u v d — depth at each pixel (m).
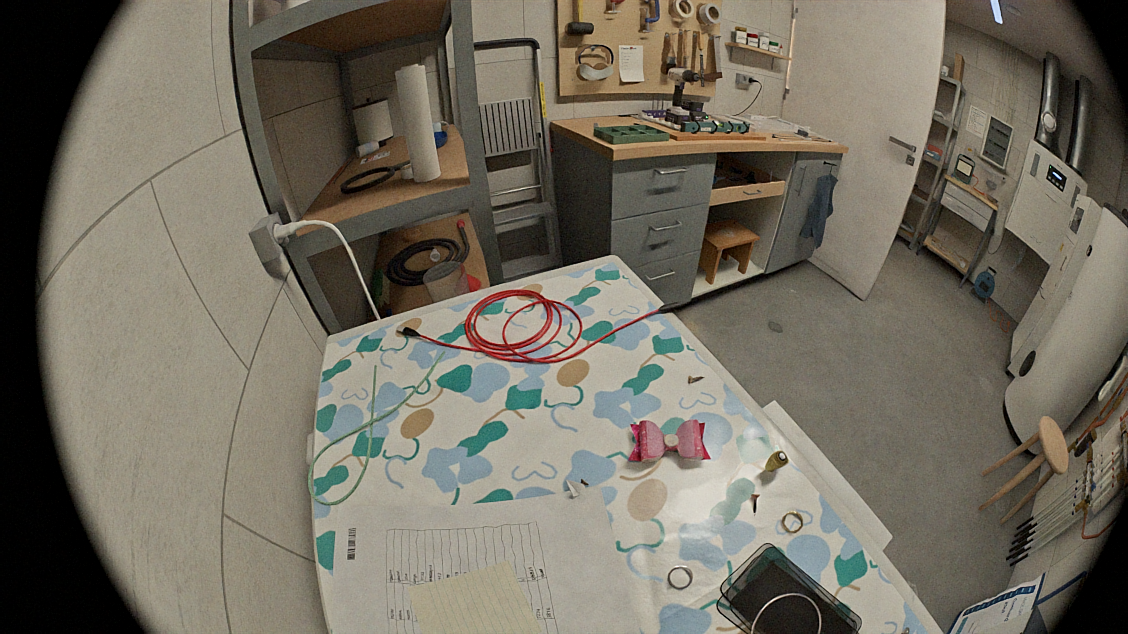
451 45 1.053
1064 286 0.675
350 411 0.341
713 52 1.491
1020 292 1.545
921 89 1.032
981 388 1.186
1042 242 1.040
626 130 1.207
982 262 1.956
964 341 1.510
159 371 0.131
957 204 1.864
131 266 0.101
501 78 1.232
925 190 2.416
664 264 1.453
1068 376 0.483
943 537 0.665
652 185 1.187
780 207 1.649
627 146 1.045
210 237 0.255
